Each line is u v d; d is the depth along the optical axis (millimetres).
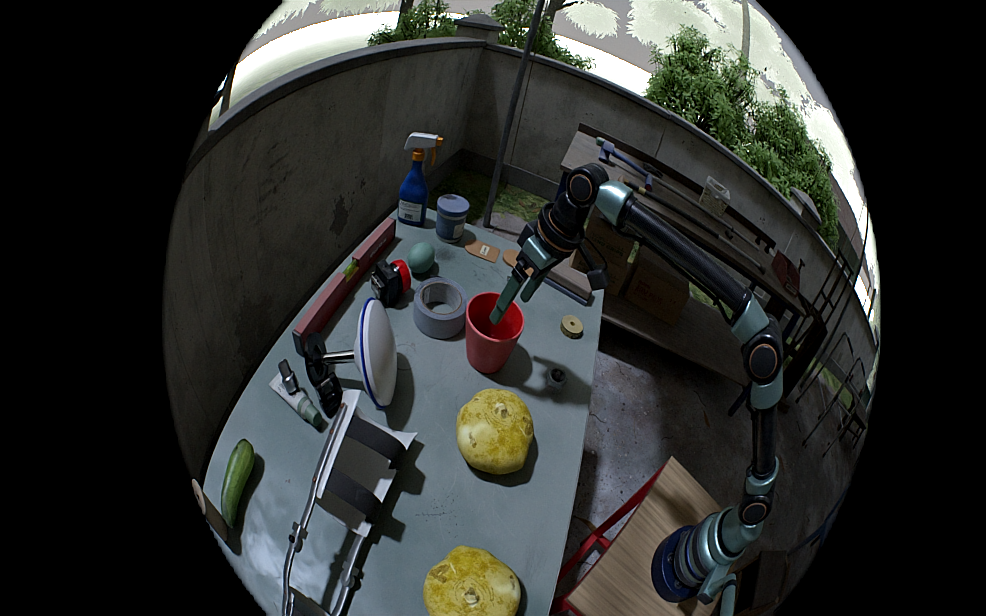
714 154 2374
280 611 233
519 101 2618
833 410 2372
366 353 470
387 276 678
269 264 1094
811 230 2265
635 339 2125
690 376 2042
